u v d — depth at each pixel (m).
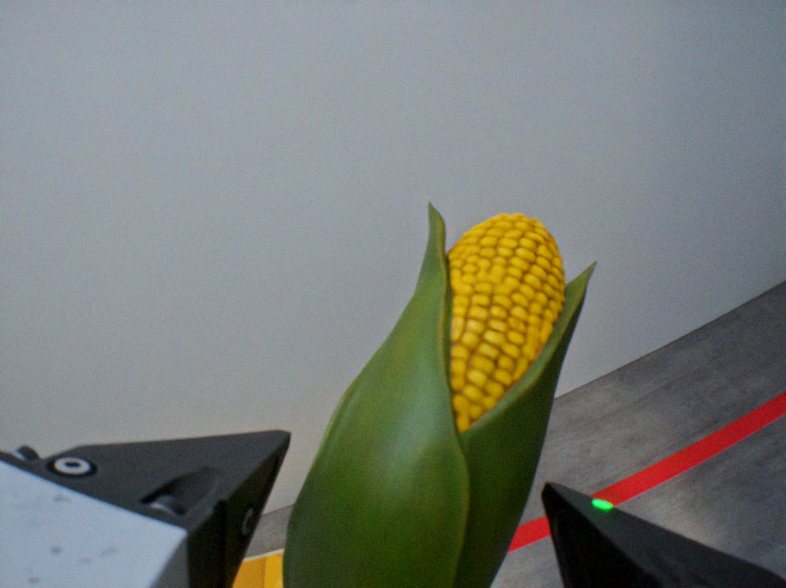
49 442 0.333
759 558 0.216
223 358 0.316
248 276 0.287
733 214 0.321
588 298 0.338
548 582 0.266
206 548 0.062
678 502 0.269
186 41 0.214
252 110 0.238
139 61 0.215
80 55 0.207
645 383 0.359
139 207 0.254
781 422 0.274
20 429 0.322
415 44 0.233
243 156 0.249
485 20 0.231
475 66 0.243
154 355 0.306
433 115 0.254
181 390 0.325
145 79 0.220
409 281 0.307
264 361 0.322
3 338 0.280
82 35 0.202
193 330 0.301
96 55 0.209
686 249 0.330
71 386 0.309
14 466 0.054
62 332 0.285
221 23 0.213
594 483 0.309
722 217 0.320
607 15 0.236
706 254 0.336
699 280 0.349
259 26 0.217
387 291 0.308
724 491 0.259
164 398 0.326
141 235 0.262
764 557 0.215
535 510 0.312
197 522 0.056
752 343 0.337
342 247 0.287
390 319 0.320
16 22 0.191
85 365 0.301
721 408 0.307
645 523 0.087
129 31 0.206
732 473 0.265
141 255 0.268
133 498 0.057
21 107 0.213
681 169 0.294
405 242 0.292
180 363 0.312
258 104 0.237
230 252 0.277
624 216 0.307
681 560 0.068
